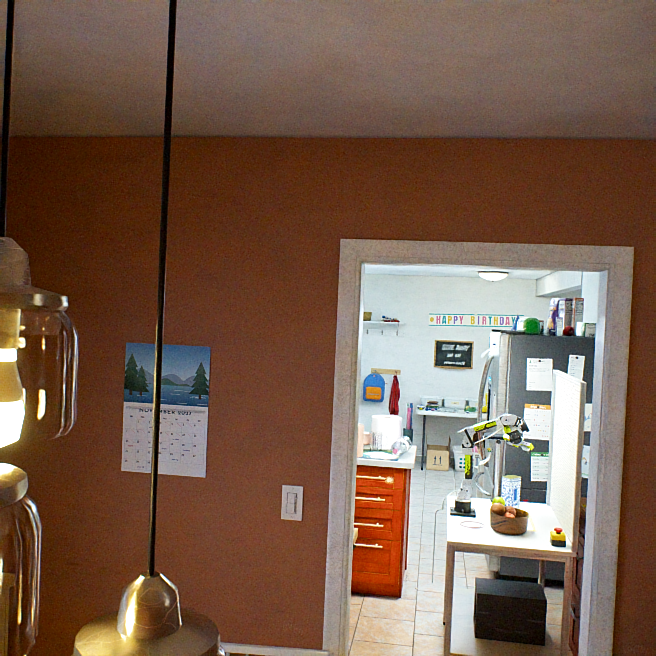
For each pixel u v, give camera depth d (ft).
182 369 7.878
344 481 7.581
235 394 7.802
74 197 8.065
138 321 7.965
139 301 7.960
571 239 7.234
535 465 16.254
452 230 7.417
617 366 7.132
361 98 6.197
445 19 4.491
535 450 16.252
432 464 28.778
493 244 7.297
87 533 8.093
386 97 6.138
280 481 7.736
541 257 7.237
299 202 7.664
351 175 7.574
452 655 11.354
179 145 7.865
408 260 7.461
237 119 7.045
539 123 6.717
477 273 27.547
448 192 7.419
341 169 7.589
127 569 8.024
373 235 7.546
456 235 7.412
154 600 1.408
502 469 16.381
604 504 7.173
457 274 28.638
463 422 30.246
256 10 4.480
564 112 6.334
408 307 30.544
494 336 17.870
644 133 6.888
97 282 8.035
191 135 7.768
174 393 7.896
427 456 28.800
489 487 17.230
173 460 7.908
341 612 7.615
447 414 28.306
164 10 4.536
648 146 7.107
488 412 19.024
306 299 7.666
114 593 8.052
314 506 7.681
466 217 7.394
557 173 7.247
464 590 14.040
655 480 7.137
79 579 8.116
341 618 7.616
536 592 12.051
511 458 16.337
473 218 7.383
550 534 11.394
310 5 4.374
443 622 14.150
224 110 6.748
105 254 8.016
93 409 8.062
